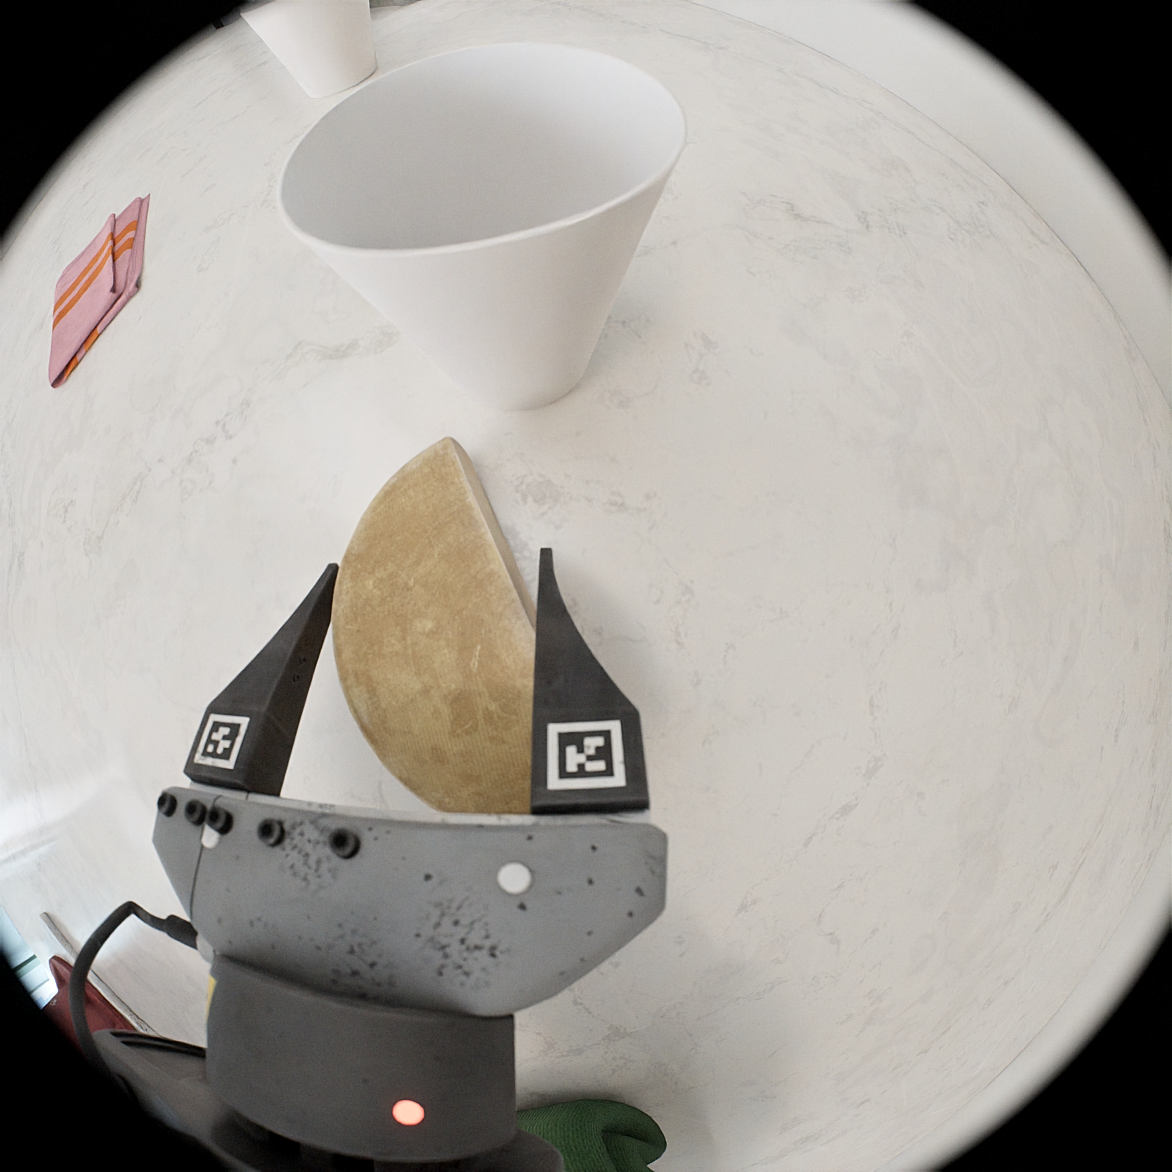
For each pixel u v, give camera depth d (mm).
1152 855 187
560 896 73
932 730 178
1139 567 182
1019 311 180
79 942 166
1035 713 179
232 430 172
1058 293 182
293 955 60
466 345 104
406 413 173
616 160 93
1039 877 180
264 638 172
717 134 176
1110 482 182
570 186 112
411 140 86
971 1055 182
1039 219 182
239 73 168
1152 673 183
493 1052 55
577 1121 132
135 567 171
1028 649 179
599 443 175
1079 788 181
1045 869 181
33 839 166
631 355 175
